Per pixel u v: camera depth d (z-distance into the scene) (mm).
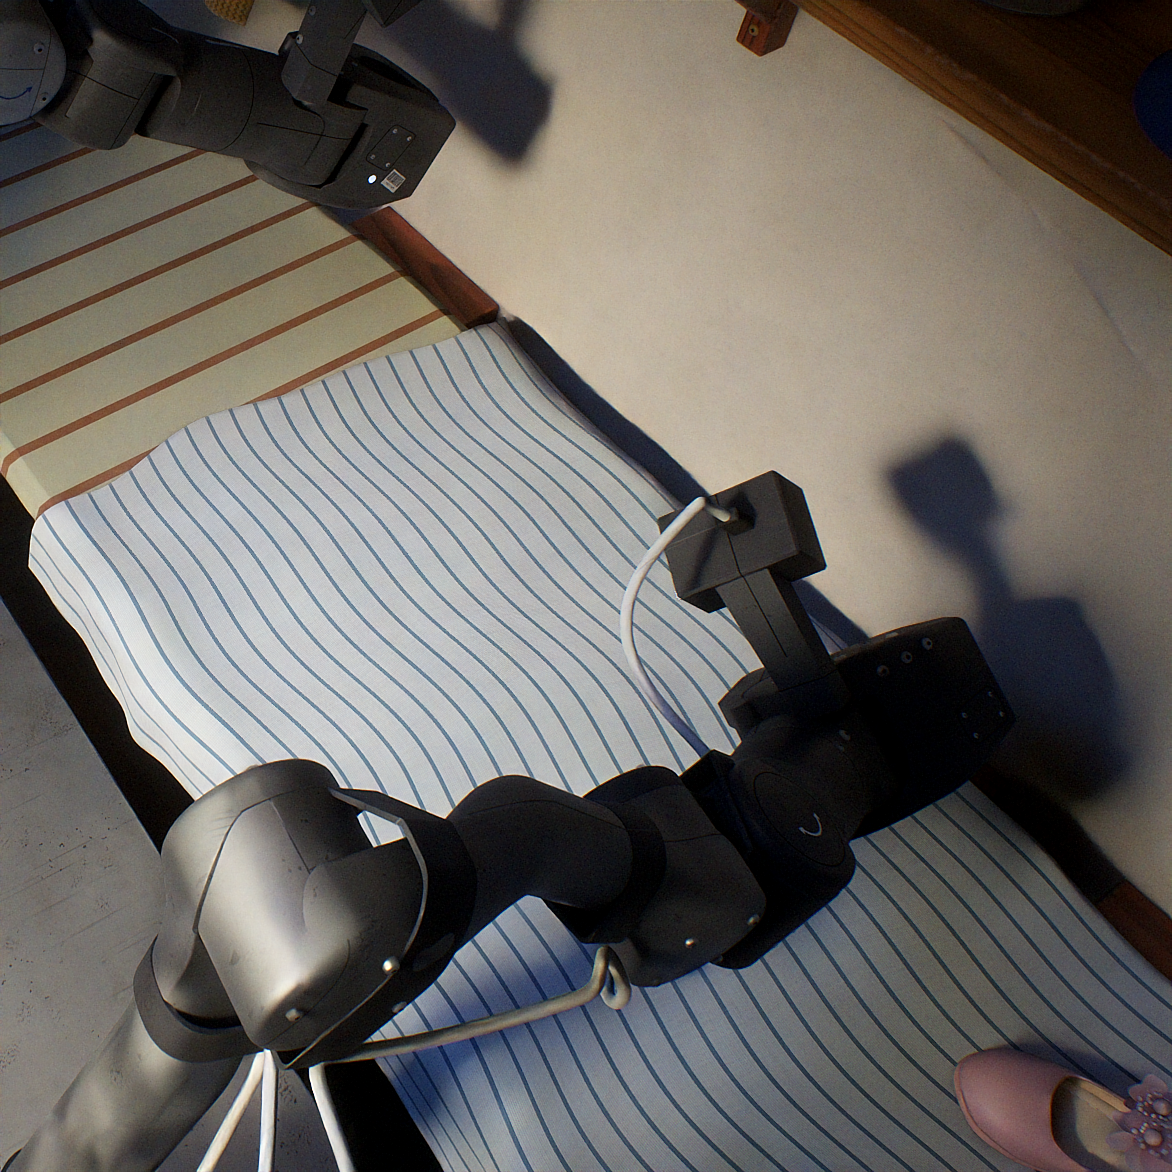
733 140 1056
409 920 525
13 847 1029
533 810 572
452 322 1268
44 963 981
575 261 1233
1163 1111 841
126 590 1089
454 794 1004
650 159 1125
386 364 1236
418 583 1106
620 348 1229
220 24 1528
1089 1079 877
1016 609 1011
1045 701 1020
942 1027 918
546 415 1201
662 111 1099
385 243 1374
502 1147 874
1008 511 987
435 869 528
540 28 1167
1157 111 686
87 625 1113
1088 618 969
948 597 1053
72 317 1261
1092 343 896
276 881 530
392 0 919
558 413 1203
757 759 784
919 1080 898
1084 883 1051
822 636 1087
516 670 1063
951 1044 912
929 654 856
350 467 1170
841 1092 893
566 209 1219
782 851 709
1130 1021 923
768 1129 879
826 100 982
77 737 1081
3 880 1014
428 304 1280
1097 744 999
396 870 534
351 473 1167
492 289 1334
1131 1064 907
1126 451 904
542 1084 889
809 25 972
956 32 733
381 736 1029
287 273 1299
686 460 1215
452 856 539
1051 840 1060
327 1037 542
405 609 1092
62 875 1017
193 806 554
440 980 924
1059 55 724
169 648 1062
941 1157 872
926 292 976
